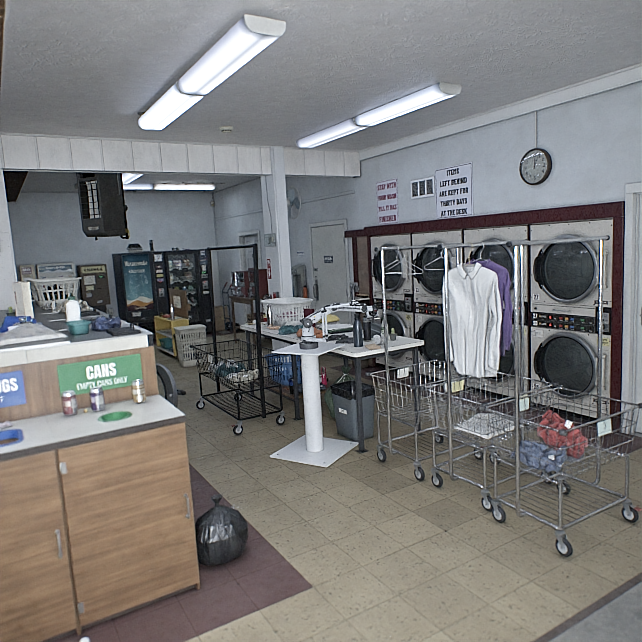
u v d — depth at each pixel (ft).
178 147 20.187
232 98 14.833
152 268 35.861
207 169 20.827
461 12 10.032
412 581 9.175
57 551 7.989
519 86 15.229
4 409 8.919
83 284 35.128
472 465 12.522
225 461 14.884
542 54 12.627
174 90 12.891
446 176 20.015
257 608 8.704
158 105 14.113
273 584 9.304
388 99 15.836
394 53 12.010
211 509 10.095
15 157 17.530
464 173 19.258
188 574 9.086
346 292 26.495
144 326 35.909
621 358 15.125
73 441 7.955
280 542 10.623
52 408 9.291
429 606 8.524
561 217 16.093
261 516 11.701
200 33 10.327
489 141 18.176
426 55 12.255
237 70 12.559
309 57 11.964
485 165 18.437
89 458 8.107
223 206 38.896
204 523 9.872
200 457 15.277
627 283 14.741
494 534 10.483
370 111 16.940
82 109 15.095
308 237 29.146
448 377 11.547
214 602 8.913
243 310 37.852
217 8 9.309
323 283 28.322
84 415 9.103
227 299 40.386
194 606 8.840
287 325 18.723
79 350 9.901
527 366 17.880
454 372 20.794
